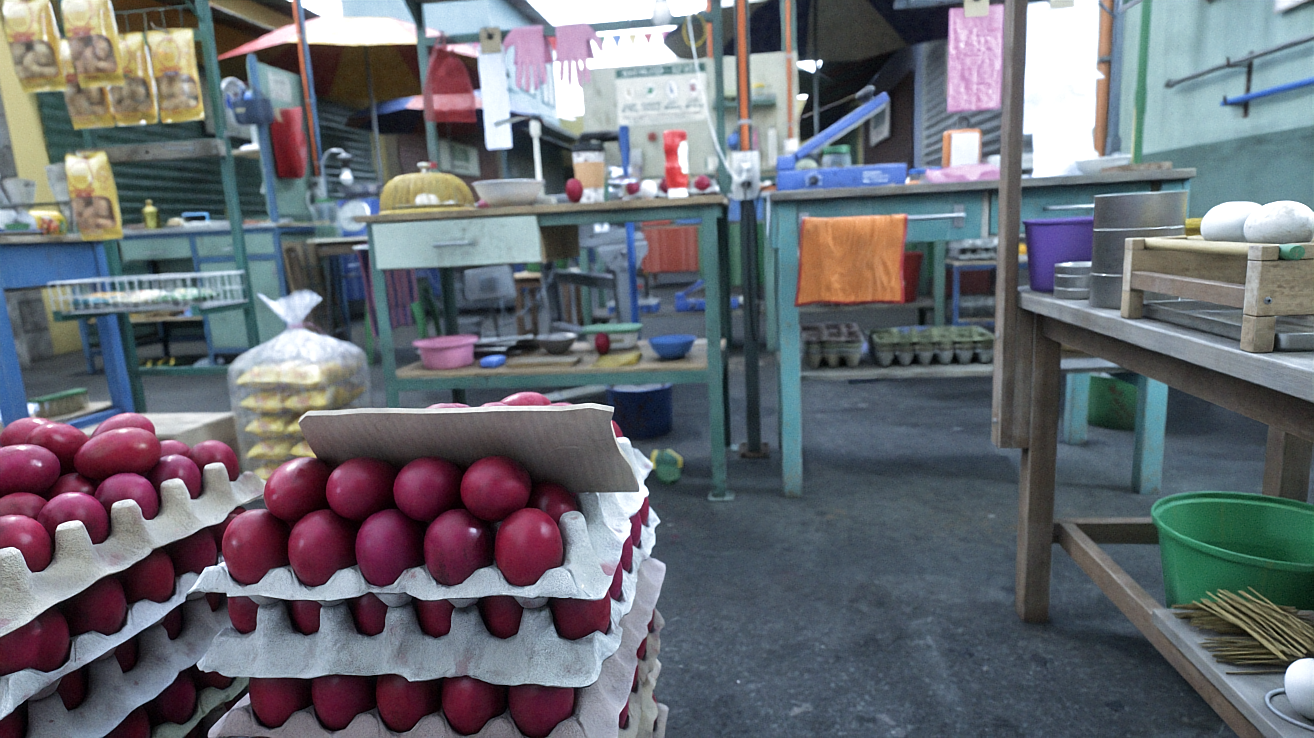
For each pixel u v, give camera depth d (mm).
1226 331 700
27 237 2164
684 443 2434
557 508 539
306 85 4441
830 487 1969
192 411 3307
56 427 647
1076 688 1099
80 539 561
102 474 636
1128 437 2256
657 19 2072
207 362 4621
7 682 502
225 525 697
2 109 5002
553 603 523
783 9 4109
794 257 1797
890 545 1606
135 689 600
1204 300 699
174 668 631
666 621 1345
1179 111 3421
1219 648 848
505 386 1938
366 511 517
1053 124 1908
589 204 1810
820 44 6572
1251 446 2118
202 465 710
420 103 8227
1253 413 684
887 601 1374
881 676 1152
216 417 2238
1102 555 1126
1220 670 808
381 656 524
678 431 2579
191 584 646
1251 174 2937
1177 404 2590
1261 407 673
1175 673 1122
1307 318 768
